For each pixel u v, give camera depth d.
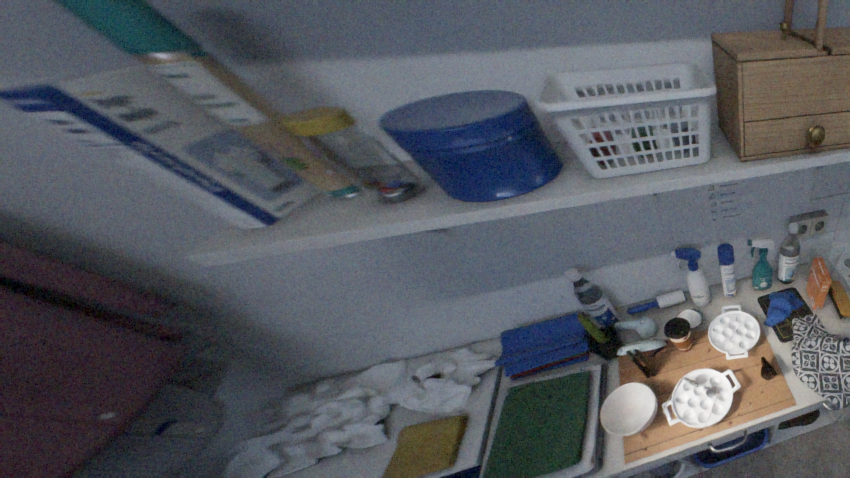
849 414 1.423
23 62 0.329
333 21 0.373
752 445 1.453
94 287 0.443
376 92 0.432
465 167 0.379
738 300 0.996
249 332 0.650
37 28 0.317
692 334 0.903
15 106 0.260
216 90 0.317
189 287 0.548
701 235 0.848
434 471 0.654
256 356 0.700
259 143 0.355
